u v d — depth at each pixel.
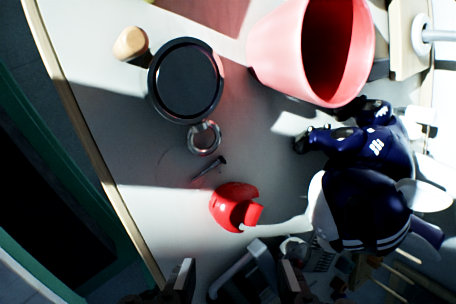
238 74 0.268
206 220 0.305
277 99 0.304
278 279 0.160
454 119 0.471
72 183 0.705
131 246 0.858
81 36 0.189
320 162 0.380
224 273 0.333
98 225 0.768
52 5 0.171
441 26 0.415
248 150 0.305
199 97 0.225
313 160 0.370
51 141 0.659
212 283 0.329
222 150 0.287
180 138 0.257
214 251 0.327
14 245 0.239
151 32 0.214
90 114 0.210
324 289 0.518
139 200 0.255
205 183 0.289
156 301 0.119
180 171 0.268
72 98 0.200
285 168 0.346
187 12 0.223
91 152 0.220
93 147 0.219
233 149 0.294
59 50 0.184
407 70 0.393
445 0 0.378
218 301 0.325
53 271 0.649
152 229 0.273
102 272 0.832
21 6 0.662
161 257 0.289
